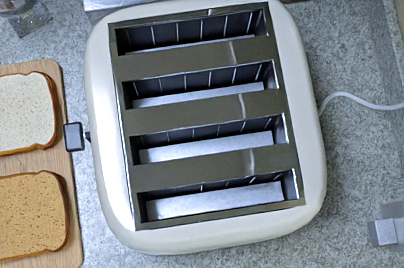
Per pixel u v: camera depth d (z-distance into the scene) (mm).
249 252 802
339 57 857
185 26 685
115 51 653
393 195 820
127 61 651
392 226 770
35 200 774
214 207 693
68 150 661
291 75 652
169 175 628
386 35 806
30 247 763
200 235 619
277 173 651
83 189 814
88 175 818
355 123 839
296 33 663
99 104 643
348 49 860
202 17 666
